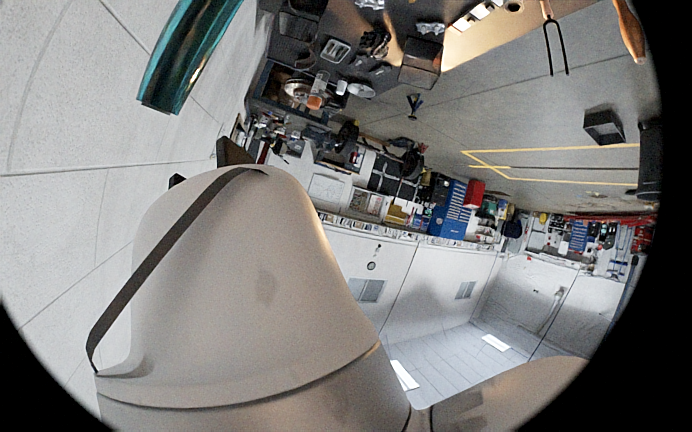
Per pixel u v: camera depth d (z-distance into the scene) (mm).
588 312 3541
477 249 8434
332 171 6802
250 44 1120
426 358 6103
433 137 3921
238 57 983
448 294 8055
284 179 63
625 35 67
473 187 5966
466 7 281
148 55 302
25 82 94
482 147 3417
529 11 216
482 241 8445
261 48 1564
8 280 72
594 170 2022
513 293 7669
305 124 2072
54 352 106
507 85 1652
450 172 6436
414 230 7546
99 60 193
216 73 749
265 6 457
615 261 3303
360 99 3412
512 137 2559
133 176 382
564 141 1908
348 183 6922
